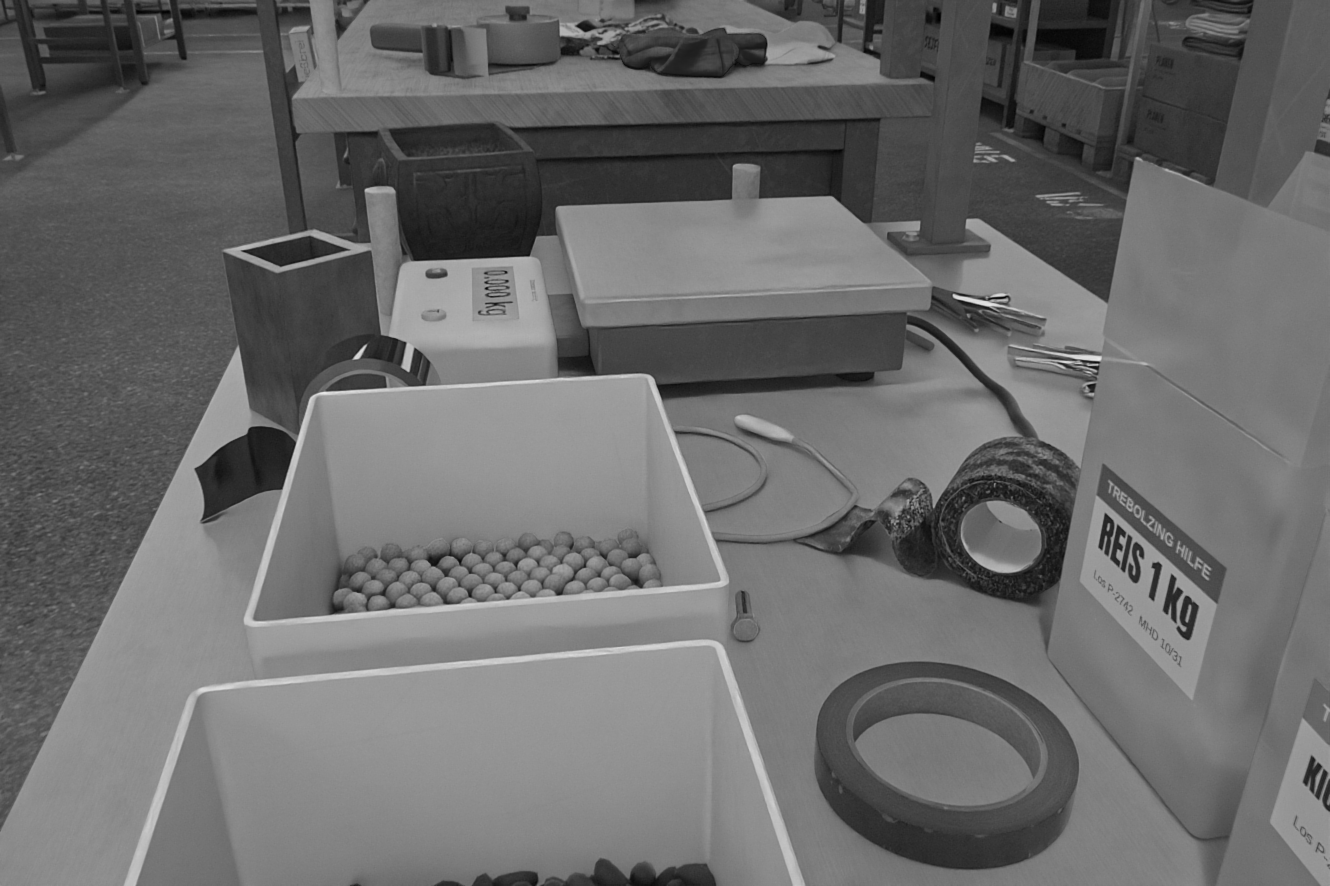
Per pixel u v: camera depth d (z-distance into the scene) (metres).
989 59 6.009
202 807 0.352
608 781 0.399
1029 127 5.446
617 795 0.402
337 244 0.771
